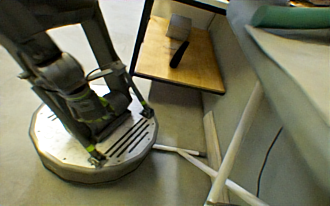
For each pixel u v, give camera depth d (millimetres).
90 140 734
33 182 802
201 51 1427
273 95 172
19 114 997
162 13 1746
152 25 1527
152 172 958
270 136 719
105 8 2193
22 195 768
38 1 420
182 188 940
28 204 753
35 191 783
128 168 767
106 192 841
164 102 1342
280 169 643
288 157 626
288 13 233
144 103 851
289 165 616
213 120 1187
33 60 291
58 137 710
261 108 807
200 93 1525
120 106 775
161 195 891
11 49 486
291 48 225
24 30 270
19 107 1026
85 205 788
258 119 807
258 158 748
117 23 2009
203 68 1259
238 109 968
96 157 656
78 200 794
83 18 577
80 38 1634
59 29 1647
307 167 131
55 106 555
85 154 691
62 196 790
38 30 279
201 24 1806
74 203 784
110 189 853
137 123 847
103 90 939
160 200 875
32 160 858
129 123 837
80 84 377
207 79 1178
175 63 1112
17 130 936
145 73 1058
